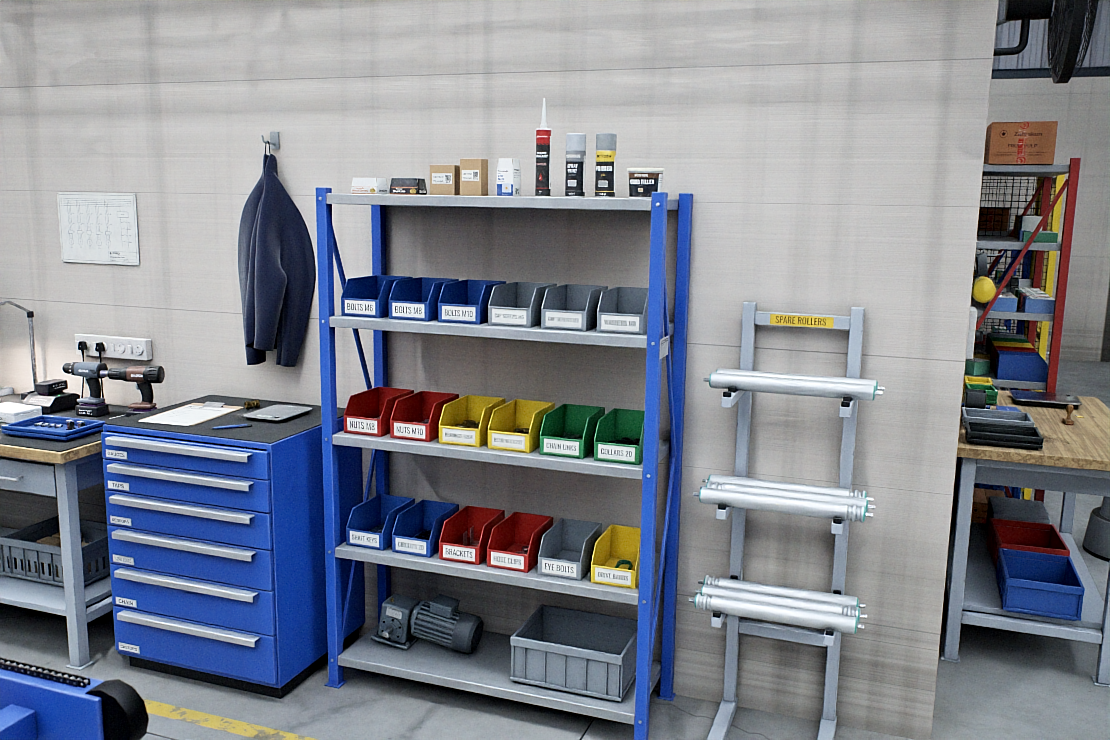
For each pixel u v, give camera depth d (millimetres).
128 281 4106
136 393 4188
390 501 3685
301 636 3532
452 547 3353
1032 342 5592
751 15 3087
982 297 3663
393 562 3399
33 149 4167
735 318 3258
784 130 3109
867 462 3186
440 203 3119
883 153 3020
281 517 3360
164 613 3530
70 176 4122
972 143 2930
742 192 3184
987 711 3468
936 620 3191
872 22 2971
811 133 3082
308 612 3563
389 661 3513
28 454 3497
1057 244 4650
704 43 3150
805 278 3160
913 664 3240
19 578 3938
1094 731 3347
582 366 3471
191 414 3659
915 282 3048
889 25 2956
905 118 2982
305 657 3567
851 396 2881
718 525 3393
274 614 3374
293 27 3648
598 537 3373
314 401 3884
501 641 3685
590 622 3549
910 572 3195
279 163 3763
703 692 3513
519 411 3442
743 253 3215
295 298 3778
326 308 3324
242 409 3773
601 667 3251
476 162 3174
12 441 3580
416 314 3257
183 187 3934
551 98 3353
